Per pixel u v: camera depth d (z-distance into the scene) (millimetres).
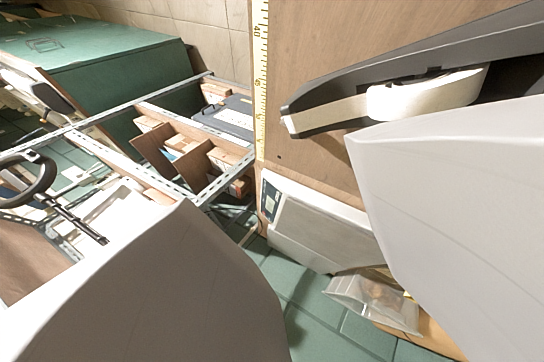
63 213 450
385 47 129
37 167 1146
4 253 575
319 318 699
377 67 113
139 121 894
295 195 301
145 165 1155
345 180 261
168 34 1018
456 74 91
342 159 232
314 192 306
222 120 865
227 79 1148
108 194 975
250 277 66
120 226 879
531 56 83
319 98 142
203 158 826
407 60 101
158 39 955
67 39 919
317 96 141
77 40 913
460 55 86
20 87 735
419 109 99
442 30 110
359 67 120
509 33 73
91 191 991
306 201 297
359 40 133
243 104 963
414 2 107
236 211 983
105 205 942
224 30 910
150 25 1118
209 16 893
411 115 103
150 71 962
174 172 1070
